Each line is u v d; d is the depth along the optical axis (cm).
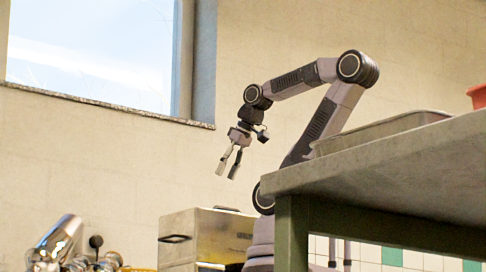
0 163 370.4
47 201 376.9
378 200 193.1
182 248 357.2
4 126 373.6
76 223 329.5
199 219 355.0
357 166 175.1
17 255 367.6
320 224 192.3
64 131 385.2
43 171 378.2
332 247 320.5
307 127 301.7
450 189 185.3
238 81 428.7
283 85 309.5
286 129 436.8
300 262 187.7
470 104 494.2
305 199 190.7
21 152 375.1
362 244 445.5
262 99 313.1
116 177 392.7
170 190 403.5
